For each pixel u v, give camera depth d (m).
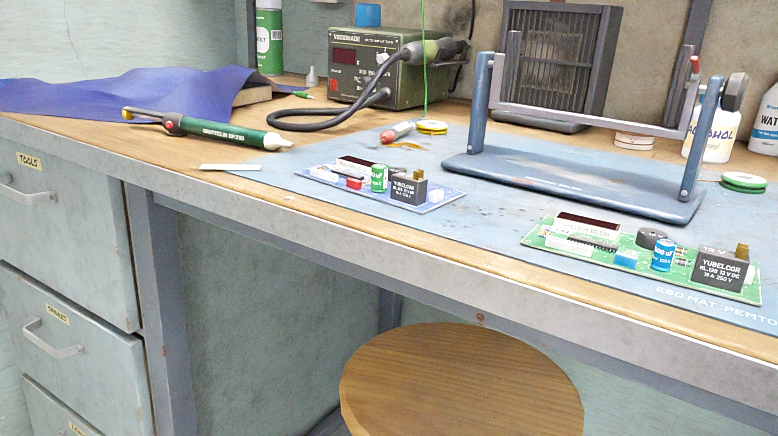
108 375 0.847
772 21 0.791
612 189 0.541
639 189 0.545
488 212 0.493
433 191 0.502
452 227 0.455
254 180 0.545
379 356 0.758
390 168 0.556
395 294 1.283
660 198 0.522
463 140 0.750
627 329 0.347
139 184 0.614
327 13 1.233
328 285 1.118
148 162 0.595
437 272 0.418
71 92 0.842
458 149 0.702
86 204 0.734
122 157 0.617
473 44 1.051
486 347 0.792
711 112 0.482
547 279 0.381
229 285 0.885
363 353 0.762
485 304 0.402
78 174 0.723
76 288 0.824
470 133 0.625
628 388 1.084
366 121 0.843
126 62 1.189
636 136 0.751
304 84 1.161
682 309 0.351
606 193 0.528
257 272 0.933
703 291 0.370
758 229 0.490
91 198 0.722
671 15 0.858
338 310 1.173
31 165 0.791
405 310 1.352
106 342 0.818
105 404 0.885
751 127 0.841
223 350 0.912
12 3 0.987
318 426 1.198
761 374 0.311
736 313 0.346
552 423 0.653
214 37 1.358
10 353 1.140
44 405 1.047
